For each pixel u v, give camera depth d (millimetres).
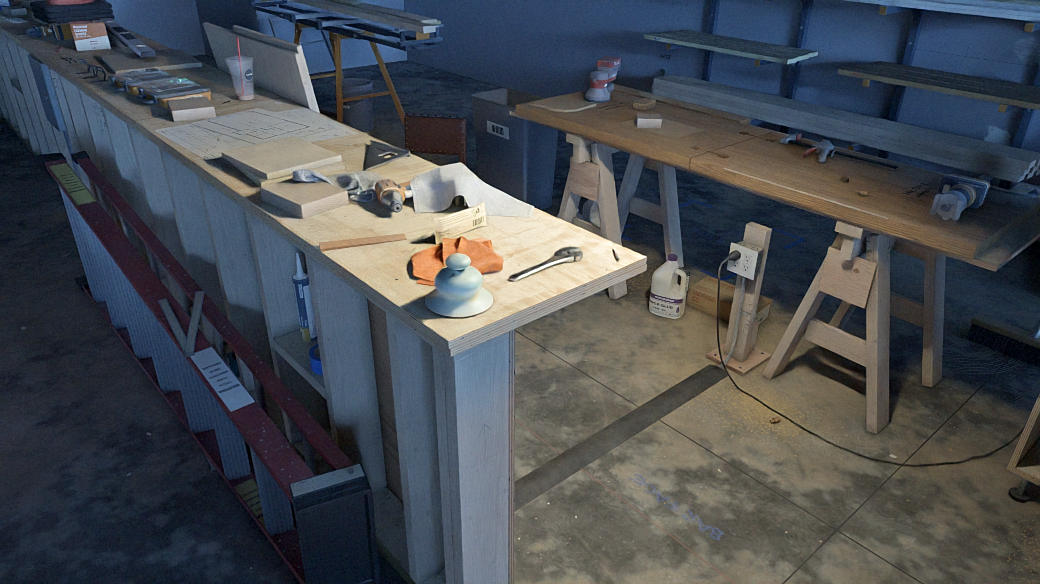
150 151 2871
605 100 3407
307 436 1942
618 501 2285
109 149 3453
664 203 3577
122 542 2114
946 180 2323
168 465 2399
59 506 2233
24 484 2314
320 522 1792
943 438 2576
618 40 5919
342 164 2139
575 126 3109
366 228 1777
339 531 1837
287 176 2042
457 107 6500
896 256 3895
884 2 3936
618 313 3319
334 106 6470
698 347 3077
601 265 1617
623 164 5175
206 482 2333
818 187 2445
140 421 2596
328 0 5450
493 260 1568
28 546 2096
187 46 8290
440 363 1451
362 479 1816
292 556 2051
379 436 2176
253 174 2052
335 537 1841
